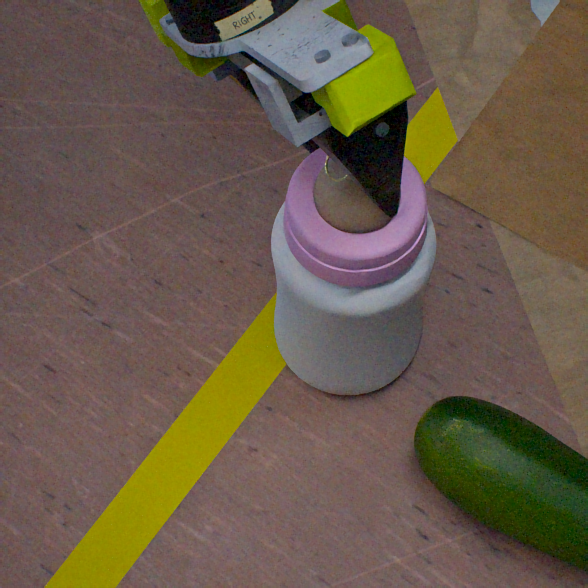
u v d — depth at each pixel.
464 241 0.761
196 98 0.800
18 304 0.748
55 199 0.774
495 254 0.758
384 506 0.700
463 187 0.771
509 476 0.653
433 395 0.724
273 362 0.733
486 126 0.787
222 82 0.804
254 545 0.693
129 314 0.745
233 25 0.533
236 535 0.695
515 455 0.654
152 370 0.731
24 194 0.775
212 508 0.701
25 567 0.689
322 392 0.726
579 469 0.660
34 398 0.725
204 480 0.707
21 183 0.778
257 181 0.777
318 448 0.713
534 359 0.732
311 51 0.503
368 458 0.711
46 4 0.828
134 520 0.698
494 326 0.740
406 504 0.701
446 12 0.821
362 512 0.699
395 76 0.501
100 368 0.732
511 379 0.728
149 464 0.710
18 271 0.756
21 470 0.710
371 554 0.690
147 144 0.788
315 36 0.511
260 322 0.742
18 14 0.825
